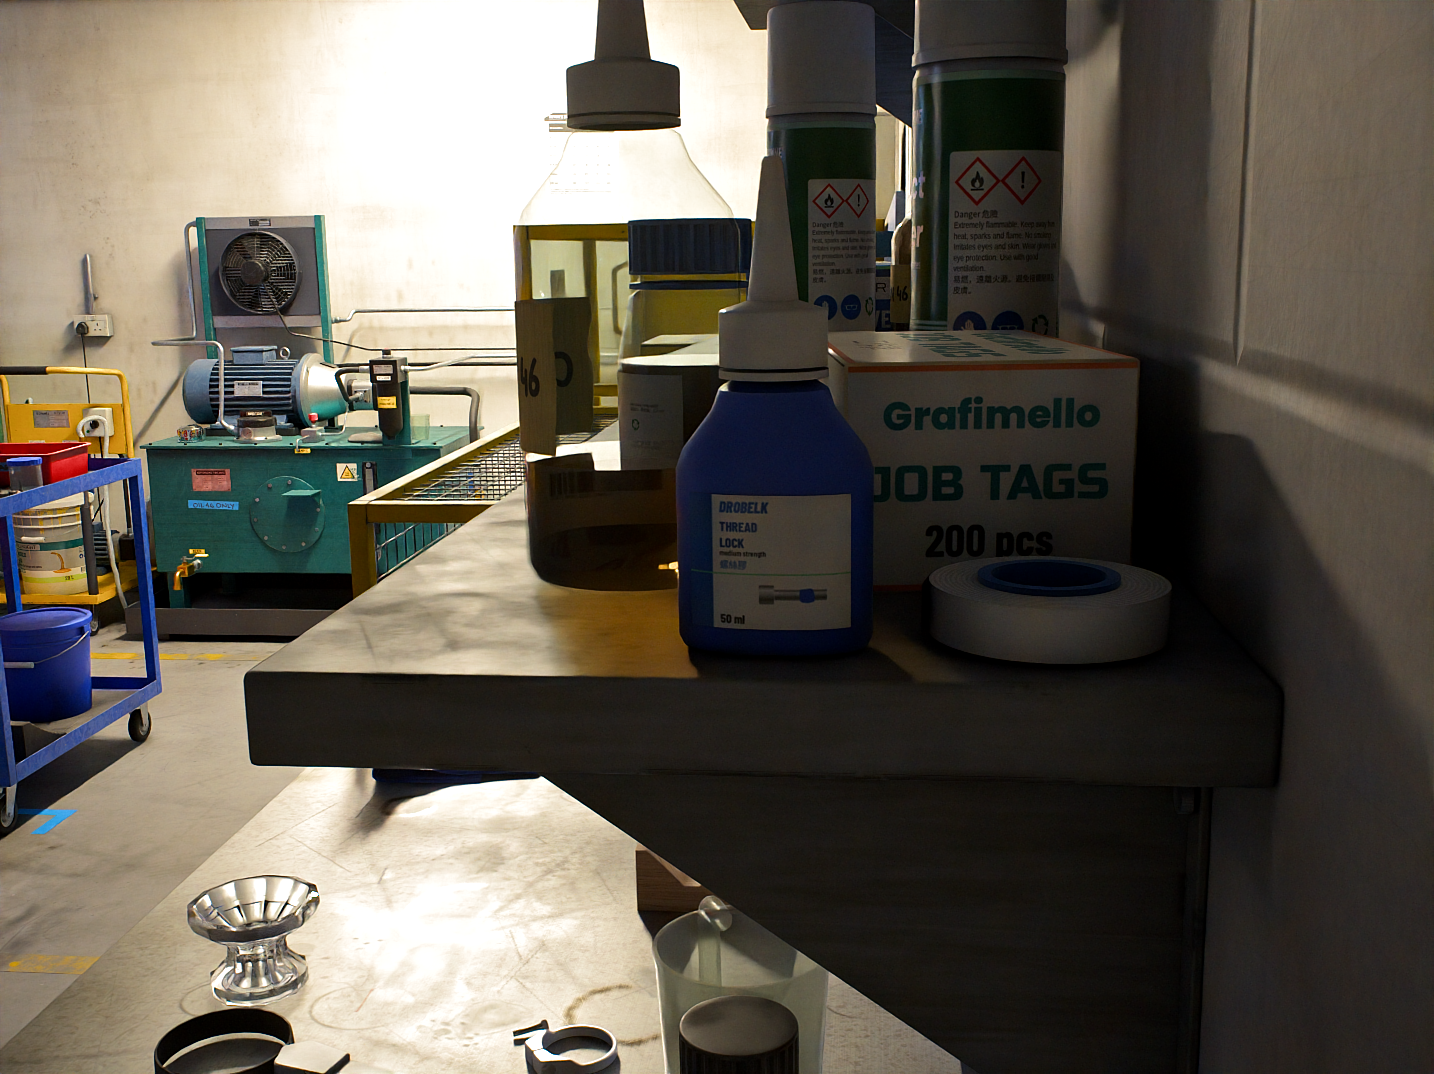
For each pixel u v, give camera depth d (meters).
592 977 1.172
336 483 5.488
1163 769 0.302
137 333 6.162
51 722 4.137
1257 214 0.321
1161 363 0.428
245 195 6.000
